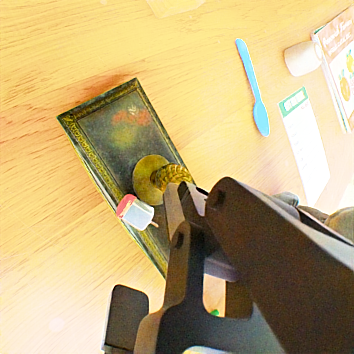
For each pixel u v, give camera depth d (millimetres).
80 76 211
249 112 335
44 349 173
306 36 493
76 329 187
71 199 197
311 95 462
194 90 283
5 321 162
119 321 104
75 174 201
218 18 322
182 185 95
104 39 227
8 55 179
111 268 210
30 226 179
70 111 171
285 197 277
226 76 316
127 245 220
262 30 384
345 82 560
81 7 216
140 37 249
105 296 204
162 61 261
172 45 271
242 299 57
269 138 355
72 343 183
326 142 481
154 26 260
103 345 91
